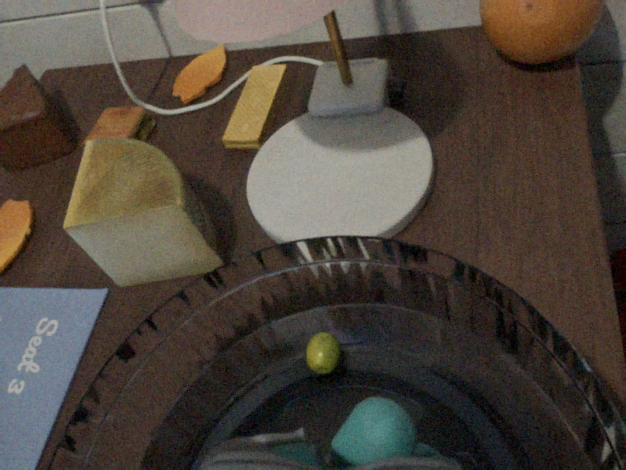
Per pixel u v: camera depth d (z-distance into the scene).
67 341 0.496
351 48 0.653
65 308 0.519
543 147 0.500
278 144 0.560
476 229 0.466
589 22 0.502
